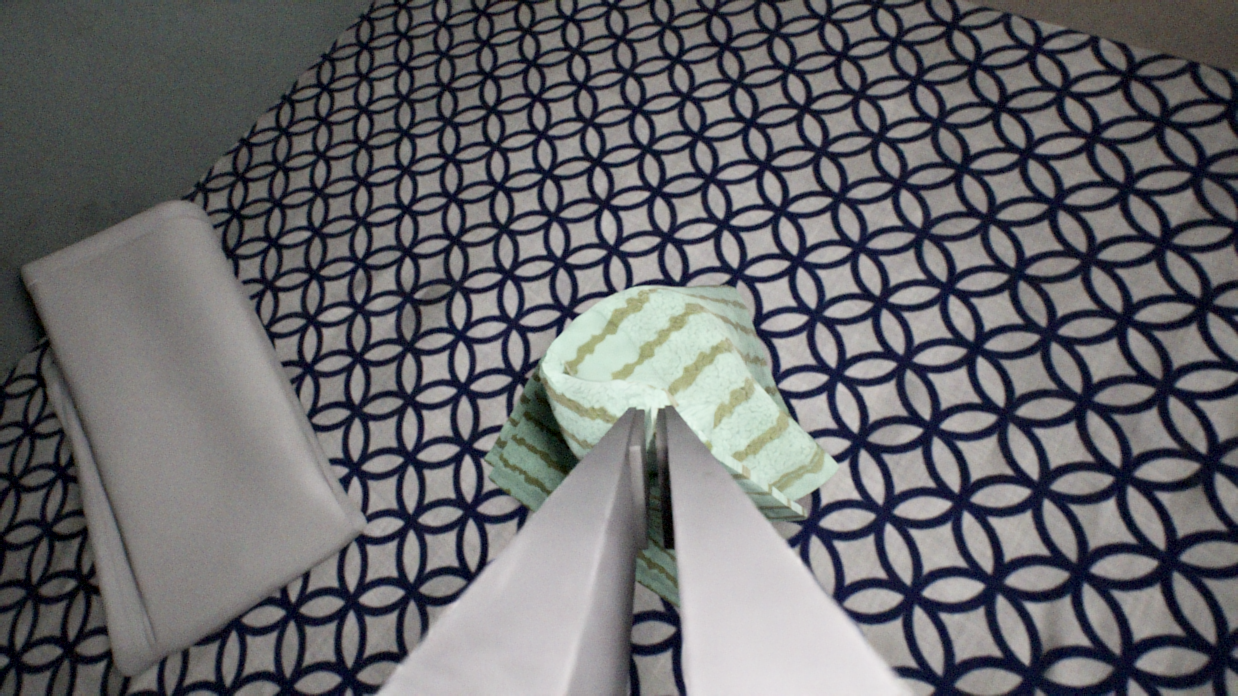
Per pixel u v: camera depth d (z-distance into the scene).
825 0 0.342
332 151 0.376
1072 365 0.240
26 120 0.358
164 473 0.257
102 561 0.257
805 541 0.235
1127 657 0.202
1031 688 0.204
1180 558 0.210
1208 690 0.195
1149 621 0.205
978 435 0.237
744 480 0.116
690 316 0.144
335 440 0.295
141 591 0.245
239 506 0.257
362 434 0.293
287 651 0.260
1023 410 0.238
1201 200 0.256
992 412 0.240
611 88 0.349
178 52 0.405
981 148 0.286
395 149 0.366
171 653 0.250
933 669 0.211
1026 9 0.341
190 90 0.424
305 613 0.264
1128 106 0.279
